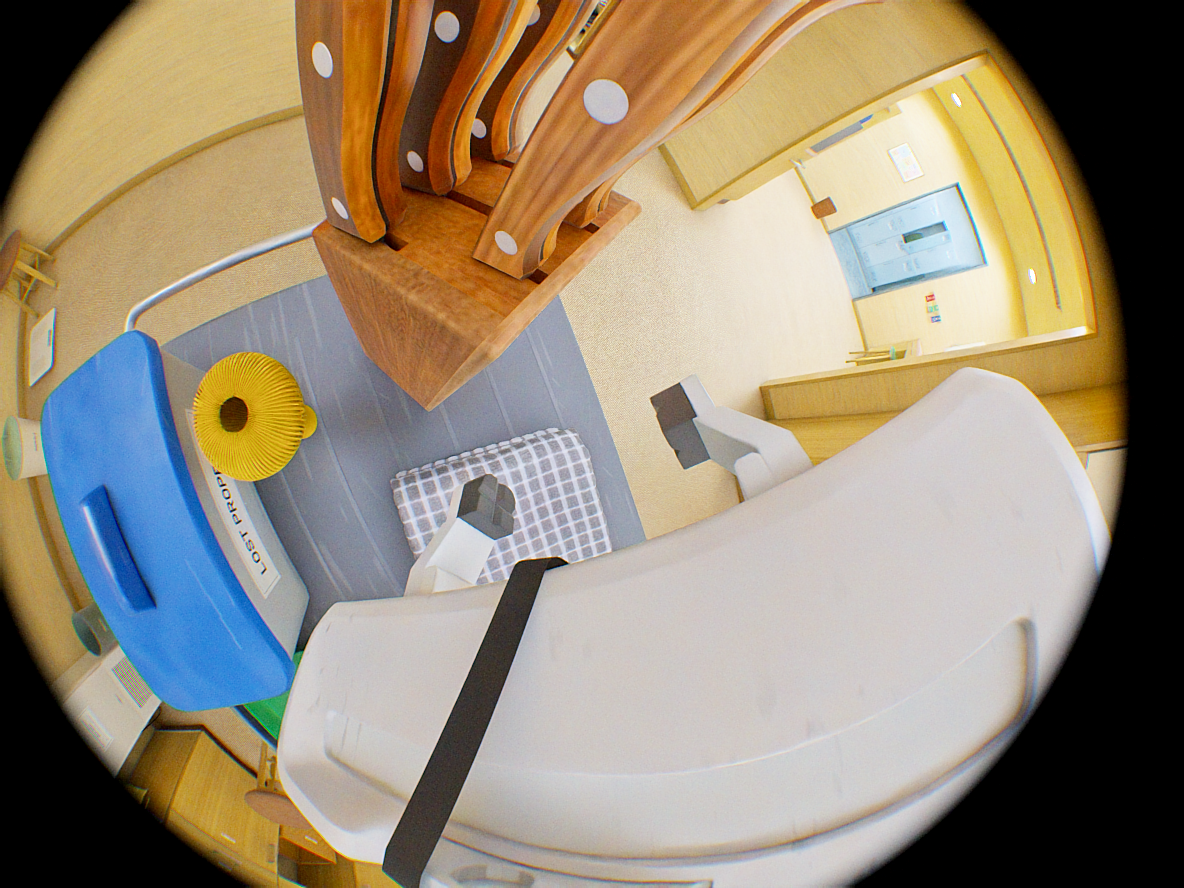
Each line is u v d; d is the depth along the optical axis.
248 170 0.806
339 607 0.086
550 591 0.054
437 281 0.077
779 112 1.021
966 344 1.849
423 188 0.083
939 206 2.265
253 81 0.566
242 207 0.809
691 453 0.082
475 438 0.284
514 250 0.065
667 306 1.567
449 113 0.057
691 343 1.612
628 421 1.399
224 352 0.198
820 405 1.514
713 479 1.598
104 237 0.453
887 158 1.892
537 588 0.054
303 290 0.232
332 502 0.229
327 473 0.231
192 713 0.420
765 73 0.936
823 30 0.527
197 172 0.687
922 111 1.123
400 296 0.076
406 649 0.059
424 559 0.093
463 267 0.079
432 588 0.081
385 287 0.078
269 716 0.150
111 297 0.521
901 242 2.982
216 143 0.712
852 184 2.473
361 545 0.235
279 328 0.222
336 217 0.070
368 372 0.252
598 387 1.353
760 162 1.263
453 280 0.077
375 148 0.051
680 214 1.719
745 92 1.094
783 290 2.169
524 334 0.312
